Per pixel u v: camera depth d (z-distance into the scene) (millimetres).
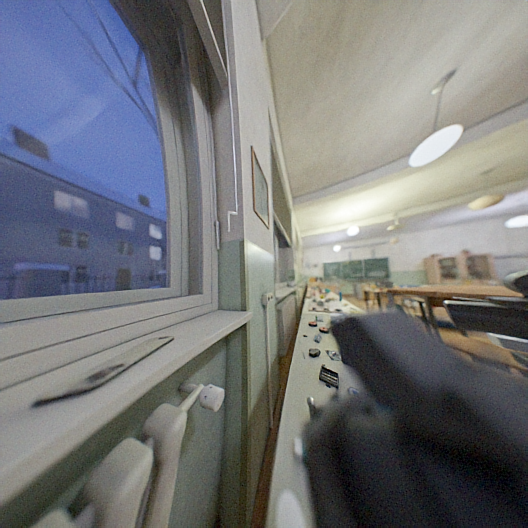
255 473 679
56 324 315
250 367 664
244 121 802
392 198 3581
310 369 493
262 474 717
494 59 1750
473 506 84
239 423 638
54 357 316
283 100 1618
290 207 2960
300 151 2116
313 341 699
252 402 672
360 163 2439
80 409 208
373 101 1746
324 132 1922
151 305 442
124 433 363
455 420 77
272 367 995
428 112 1975
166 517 337
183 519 517
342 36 1382
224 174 770
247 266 700
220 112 794
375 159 2415
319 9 1286
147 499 338
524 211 5589
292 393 400
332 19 1322
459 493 87
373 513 111
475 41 1610
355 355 113
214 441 618
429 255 6151
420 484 96
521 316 307
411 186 3236
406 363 90
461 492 86
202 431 559
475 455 89
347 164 2420
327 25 1335
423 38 1499
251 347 690
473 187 3683
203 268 653
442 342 109
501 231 5700
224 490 647
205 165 728
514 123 2172
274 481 263
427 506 92
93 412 203
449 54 1621
